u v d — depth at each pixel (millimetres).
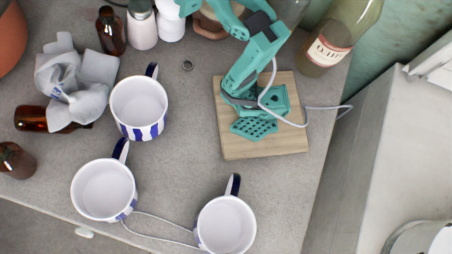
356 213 692
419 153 712
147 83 628
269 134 693
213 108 708
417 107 741
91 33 710
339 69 781
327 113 746
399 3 657
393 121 723
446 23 663
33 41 686
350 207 725
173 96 701
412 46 743
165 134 677
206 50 741
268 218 664
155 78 681
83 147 646
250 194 671
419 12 661
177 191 651
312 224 884
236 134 682
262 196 674
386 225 658
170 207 641
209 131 693
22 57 674
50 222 1334
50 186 618
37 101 656
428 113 742
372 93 831
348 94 983
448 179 706
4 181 609
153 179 650
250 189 674
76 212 614
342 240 706
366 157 740
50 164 629
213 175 670
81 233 699
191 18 757
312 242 843
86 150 645
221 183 668
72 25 709
